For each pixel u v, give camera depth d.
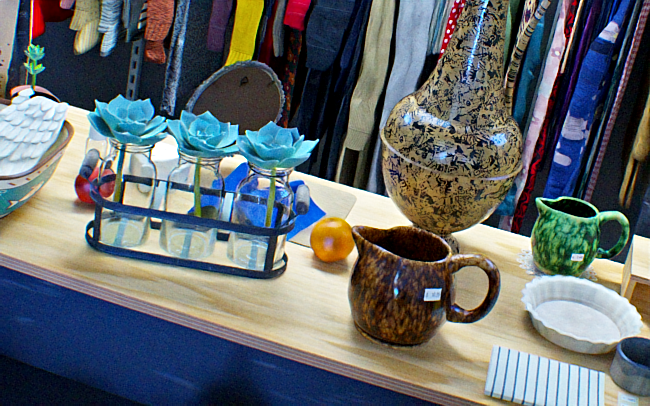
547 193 2.887
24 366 2.000
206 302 1.628
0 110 1.839
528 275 1.912
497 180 1.793
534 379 1.608
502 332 1.729
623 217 1.912
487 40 1.763
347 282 1.766
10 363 1.997
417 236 1.671
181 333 1.913
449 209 1.803
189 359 1.928
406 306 1.573
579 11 2.776
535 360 1.655
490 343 1.693
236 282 1.696
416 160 1.778
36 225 1.712
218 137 1.648
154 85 3.736
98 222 1.676
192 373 1.937
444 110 1.781
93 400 1.961
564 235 1.880
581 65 2.828
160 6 2.902
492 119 1.794
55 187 1.833
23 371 1.986
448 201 1.792
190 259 1.698
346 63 2.865
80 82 3.786
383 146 1.846
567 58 2.820
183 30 3.002
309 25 2.827
